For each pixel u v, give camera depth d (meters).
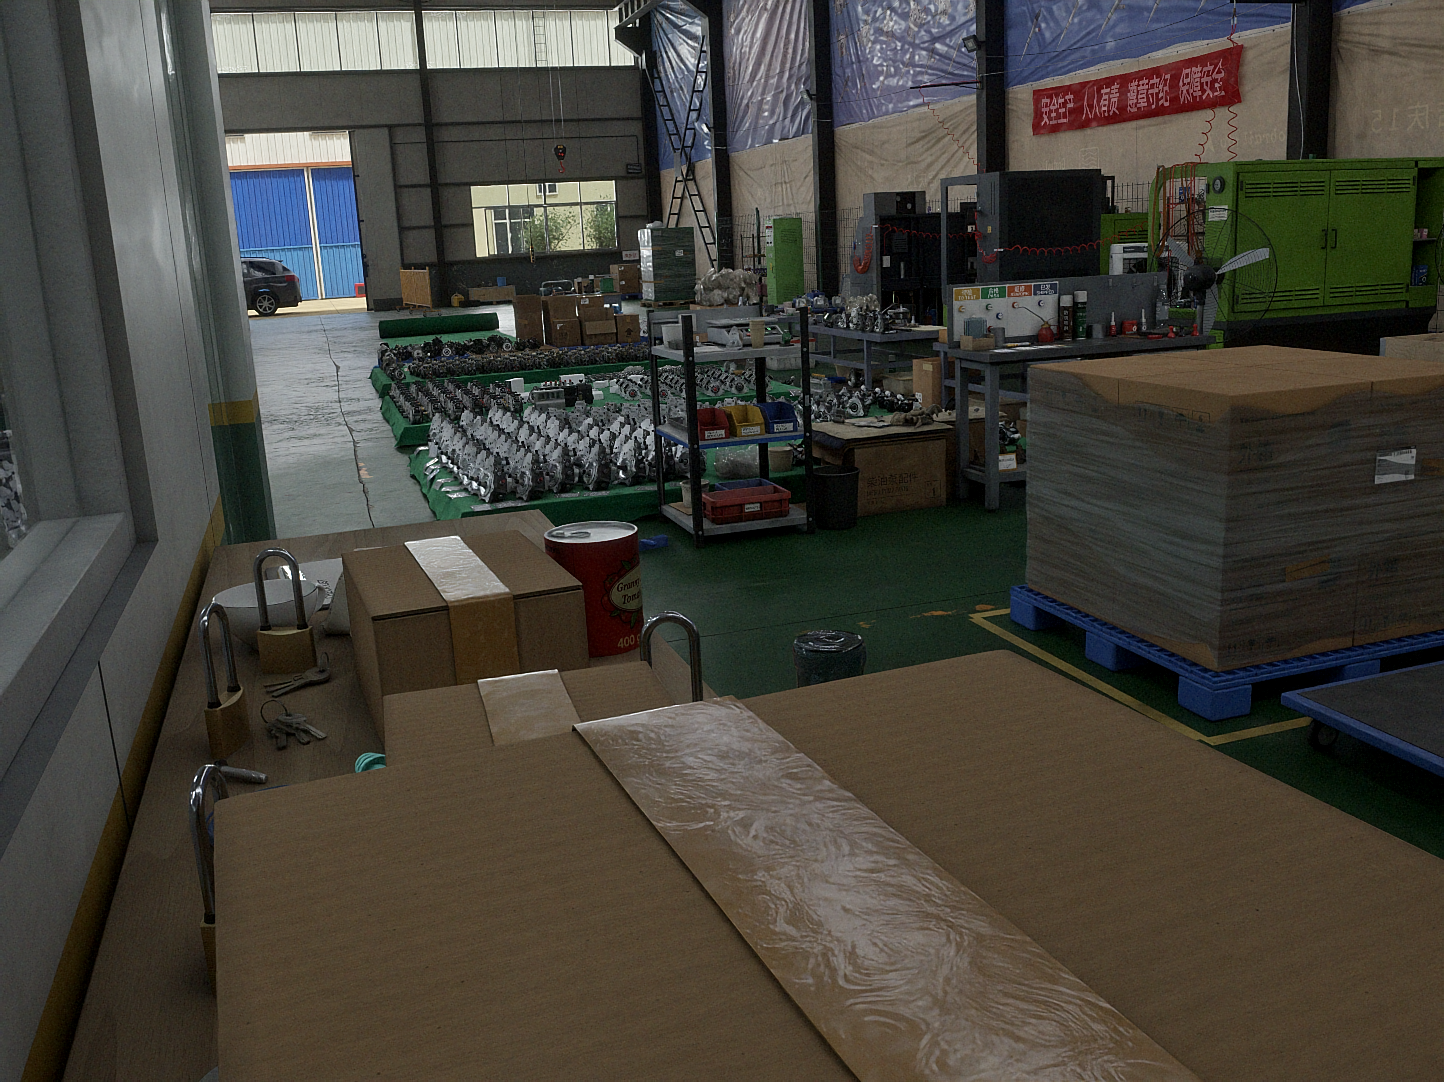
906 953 0.230
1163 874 0.256
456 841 0.286
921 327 10.787
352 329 25.010
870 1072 0.198
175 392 1.531
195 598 1.476
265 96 30.577
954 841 0.275
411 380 12.735
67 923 0.675
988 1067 0.197
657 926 0.246
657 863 0.271
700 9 27.448
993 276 12.620
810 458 5.897
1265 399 3.386
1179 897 0.247
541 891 0.262
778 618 4.699
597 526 1.199
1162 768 0.305
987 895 0.252
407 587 0.967
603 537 1.153
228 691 0.984
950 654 4.204
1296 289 9.137
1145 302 6.660
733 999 0.221
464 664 0.925
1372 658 3.652
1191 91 13.504
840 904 0.248
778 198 25.729
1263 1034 0.203
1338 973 0.218
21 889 0.596
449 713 0.698
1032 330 6.479
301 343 21.678
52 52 1.075
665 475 6.621
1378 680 3.338
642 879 0.265
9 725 0.686
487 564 1.025
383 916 0.255
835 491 5.970
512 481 6.549
